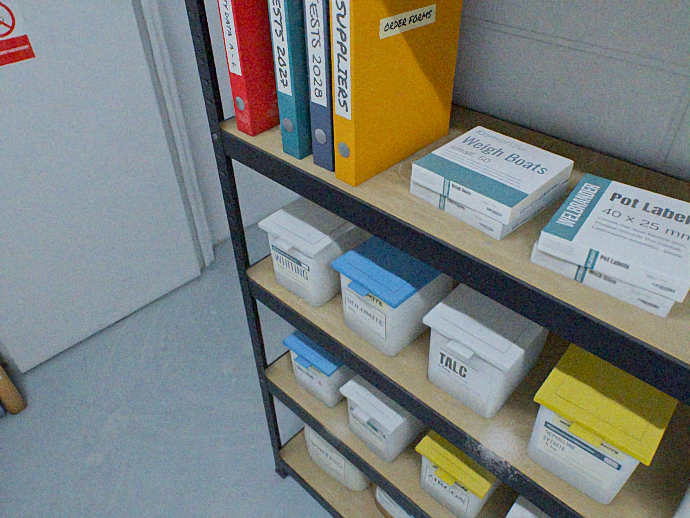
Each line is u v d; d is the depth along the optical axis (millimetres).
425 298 1049
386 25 746
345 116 795
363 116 798
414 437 1346
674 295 609
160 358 2282
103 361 2274
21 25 1667
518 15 949
